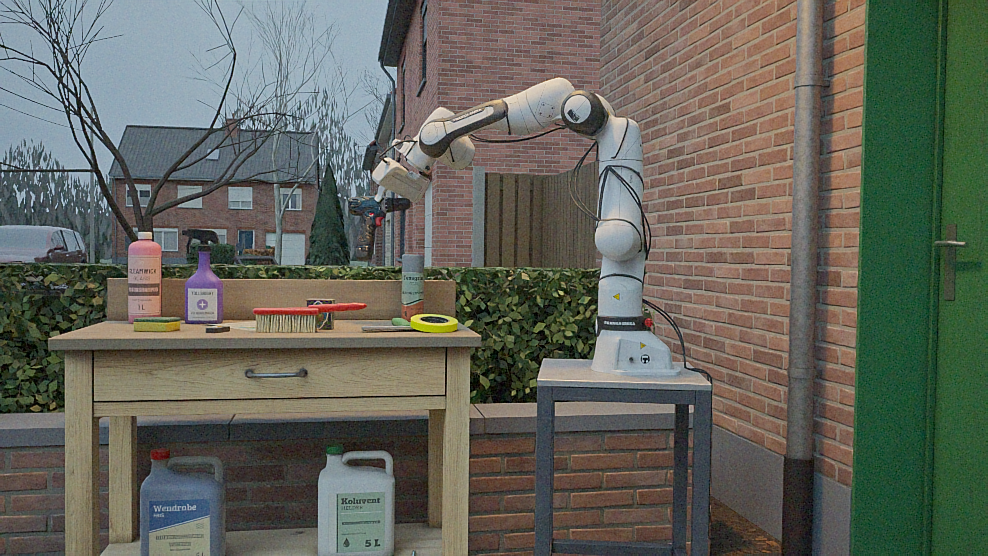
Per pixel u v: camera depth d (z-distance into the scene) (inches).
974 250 93.14
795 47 111.78
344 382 80.24
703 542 74.57
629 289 79.97
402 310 93.94
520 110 83.44
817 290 106.20
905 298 98.39
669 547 88.67
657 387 74.52
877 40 96.53
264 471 97.10
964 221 94.67
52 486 92.93
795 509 103.62
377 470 88.94
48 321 103.48
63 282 102.99
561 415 103.40
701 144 140.68
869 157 96.87
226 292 94.27
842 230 101.06
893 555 99.31
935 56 97.99
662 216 157.72
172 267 104.76
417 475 100.35
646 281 165.89
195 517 83.40
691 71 145.25
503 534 102.72
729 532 117.55
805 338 102.97
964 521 94.35
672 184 153.20
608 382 74.93
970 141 93.85
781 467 114.06
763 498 118.86
